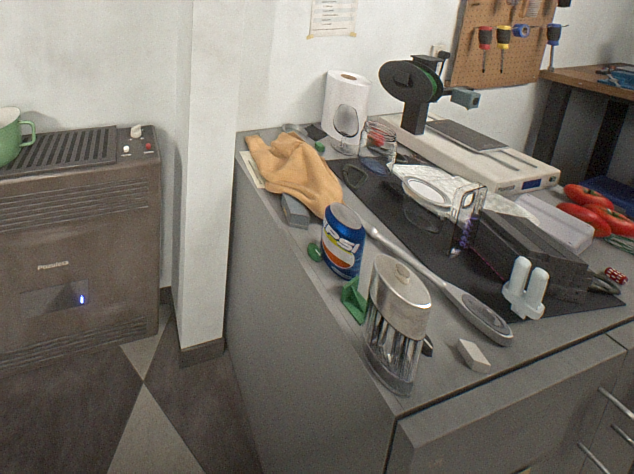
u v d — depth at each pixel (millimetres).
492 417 296
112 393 678
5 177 526
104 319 625
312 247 457
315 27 814
